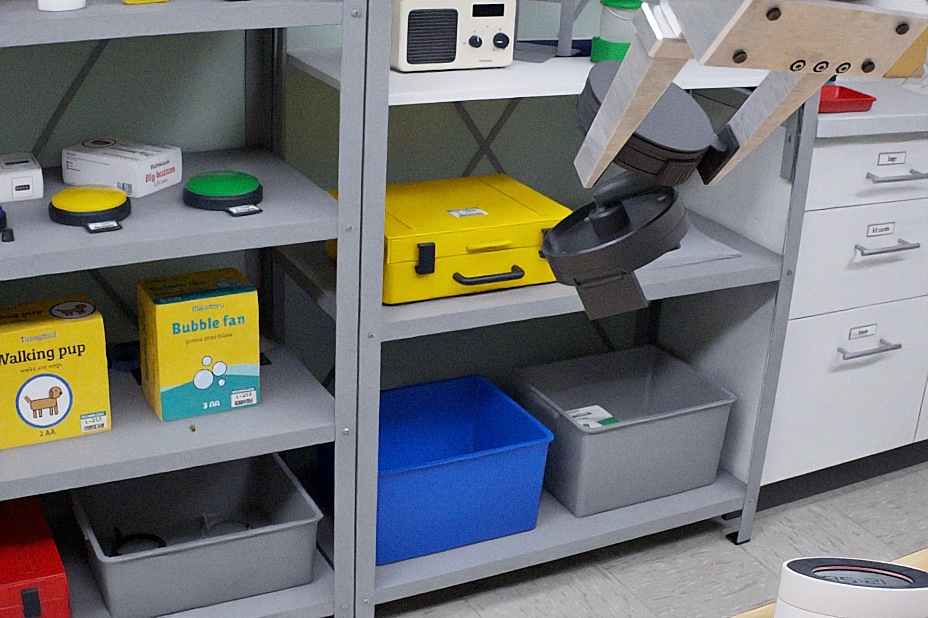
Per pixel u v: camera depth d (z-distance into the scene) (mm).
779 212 2365
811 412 2561
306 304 2390
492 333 2619
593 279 622
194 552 2017
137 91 2081
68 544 2221
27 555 1965
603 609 2337
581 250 613
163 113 2117
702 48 479
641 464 2425
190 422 1964
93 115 2060
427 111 2355
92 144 1975
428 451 2519
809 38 486
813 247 2383
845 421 2626
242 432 1944
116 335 2230
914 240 2520
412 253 2000
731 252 2347
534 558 2304
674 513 2441
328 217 1857
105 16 1582
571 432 2370
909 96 2512
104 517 2238
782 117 581
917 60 2712
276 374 2144
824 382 2545
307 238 1845
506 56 2058
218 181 1882
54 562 1957
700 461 2503
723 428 2495
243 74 2159
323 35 2200
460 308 2034
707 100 2509
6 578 1903
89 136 2070
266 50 2145
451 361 2597
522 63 2125
